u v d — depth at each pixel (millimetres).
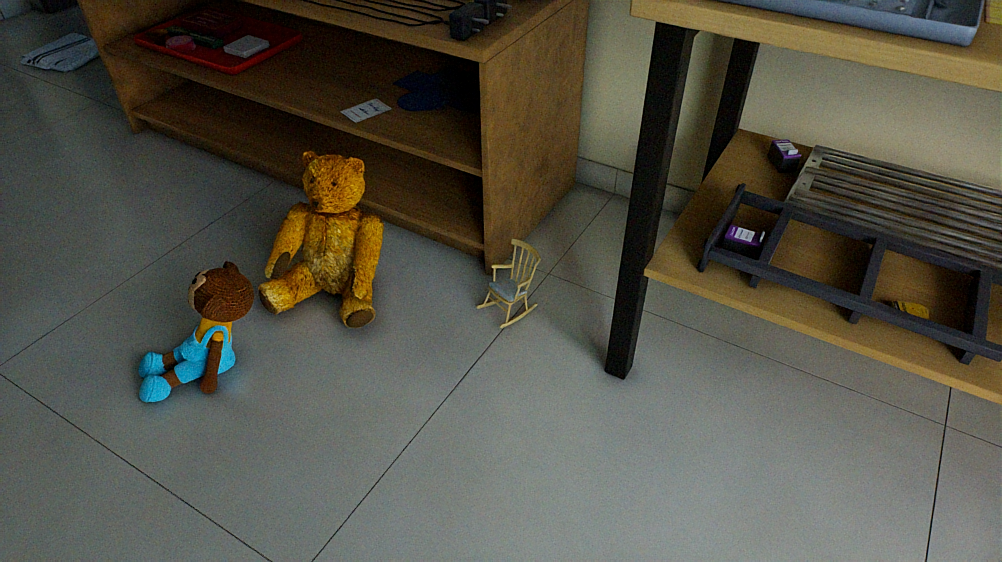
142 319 1497
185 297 1548
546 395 1332
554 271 1603
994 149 1304
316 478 1201
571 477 1198
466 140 1511
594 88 1684
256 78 1747
